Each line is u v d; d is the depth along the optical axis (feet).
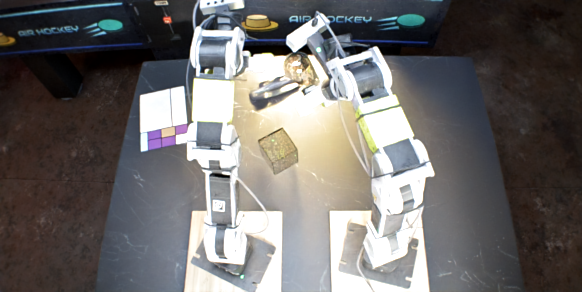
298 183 3.496
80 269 5.533
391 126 2.064
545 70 6.954
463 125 3.709
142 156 3.674
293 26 5.131
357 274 3.034
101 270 3.179
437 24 4.961
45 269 5.534
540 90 6.740
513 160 6.114
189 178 3.553
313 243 3.245
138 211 3.420
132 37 5.340
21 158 6.457
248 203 3.425
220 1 2.583
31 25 5.050
